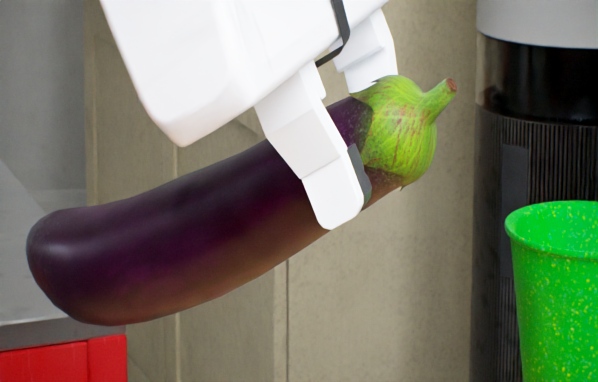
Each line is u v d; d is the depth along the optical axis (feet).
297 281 7.035
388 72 1.970
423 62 7.114
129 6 1.605
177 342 8.450
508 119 5.774
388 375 7.305
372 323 7.225
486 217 5.943
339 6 1.811
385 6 6.991
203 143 7.867
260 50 1.619
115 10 1.613
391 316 7.260
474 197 6.072
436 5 7.094
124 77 9.153
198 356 8.175
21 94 11.528
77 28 11.523
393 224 7.185
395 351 7.299
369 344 7.237
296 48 1.695
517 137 5.753
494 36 5.795
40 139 11.606
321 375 7.162
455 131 7.239
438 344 7.388
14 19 11.426
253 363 7.390
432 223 7.268
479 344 6.065
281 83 1.664
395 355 7.303
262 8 1.652
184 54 1.584
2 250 3.781
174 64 1.591
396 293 7.251
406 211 7.202
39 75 11.523
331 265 7.091
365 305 7.195
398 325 7.283
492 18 5.798
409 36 7.064
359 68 1.996
